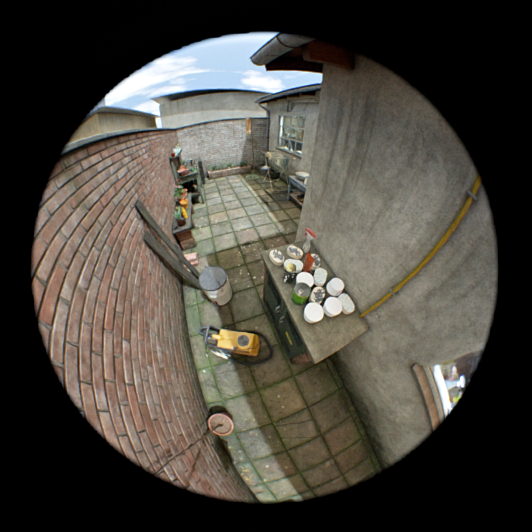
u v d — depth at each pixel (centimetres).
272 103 289.7
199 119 351.2
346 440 78.2
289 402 115.6
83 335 27.2
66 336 18.2
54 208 15.9
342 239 91.6
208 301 184.7
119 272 66.5
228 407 110.4
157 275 123.3
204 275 161.3
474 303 17.8
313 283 104.0
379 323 74.0
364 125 42.5
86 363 22.7
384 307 69.1
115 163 59.9
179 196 229.0
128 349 53.6
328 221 99.4
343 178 72.4
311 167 94.1
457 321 25.5
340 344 77.5
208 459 48.1
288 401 116.4
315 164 88.9
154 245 120.3
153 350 78.0
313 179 97.7
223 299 173.5
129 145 73.5
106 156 46.5
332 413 103.5
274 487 42.5
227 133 358.8
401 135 29.6
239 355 146.5
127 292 71.0
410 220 44.1
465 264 22.3
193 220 271.6
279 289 100.8
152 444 25.7
